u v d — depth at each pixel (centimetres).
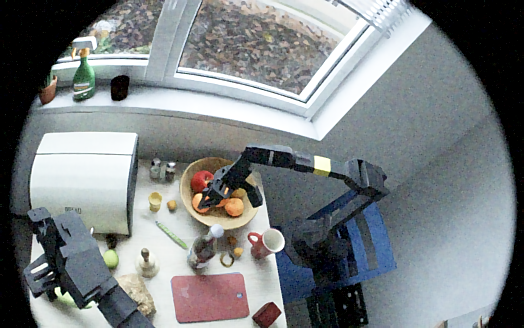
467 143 85.7
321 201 139.8
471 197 85.6
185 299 62.6
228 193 56.4
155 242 67.0
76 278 17.8
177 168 82.3
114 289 21.6
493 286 64.0
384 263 83.6
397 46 49.0
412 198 125.4
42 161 41.3
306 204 140.4
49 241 19.3
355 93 69.1
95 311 48.1
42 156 41.6
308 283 117.5
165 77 61.9
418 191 121.2
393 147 96.1
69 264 17.9
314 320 152.1
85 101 49.5
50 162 42.9
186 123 69.1
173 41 50.4
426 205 115.4
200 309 63.1
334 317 134.5
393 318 126.1
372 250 153.2
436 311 97.1
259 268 78.7
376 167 57.0
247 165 54.3
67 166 45.9
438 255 104.2
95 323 46.3
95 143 52.1
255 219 87.1
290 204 137.0
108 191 52.5
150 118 63.2
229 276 72.1
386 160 106.2
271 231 74.7
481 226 78.3
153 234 67.8
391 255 81.3
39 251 44.5
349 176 53.4
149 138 71.0
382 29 50.2
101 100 52.5
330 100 81.3
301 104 85.4
